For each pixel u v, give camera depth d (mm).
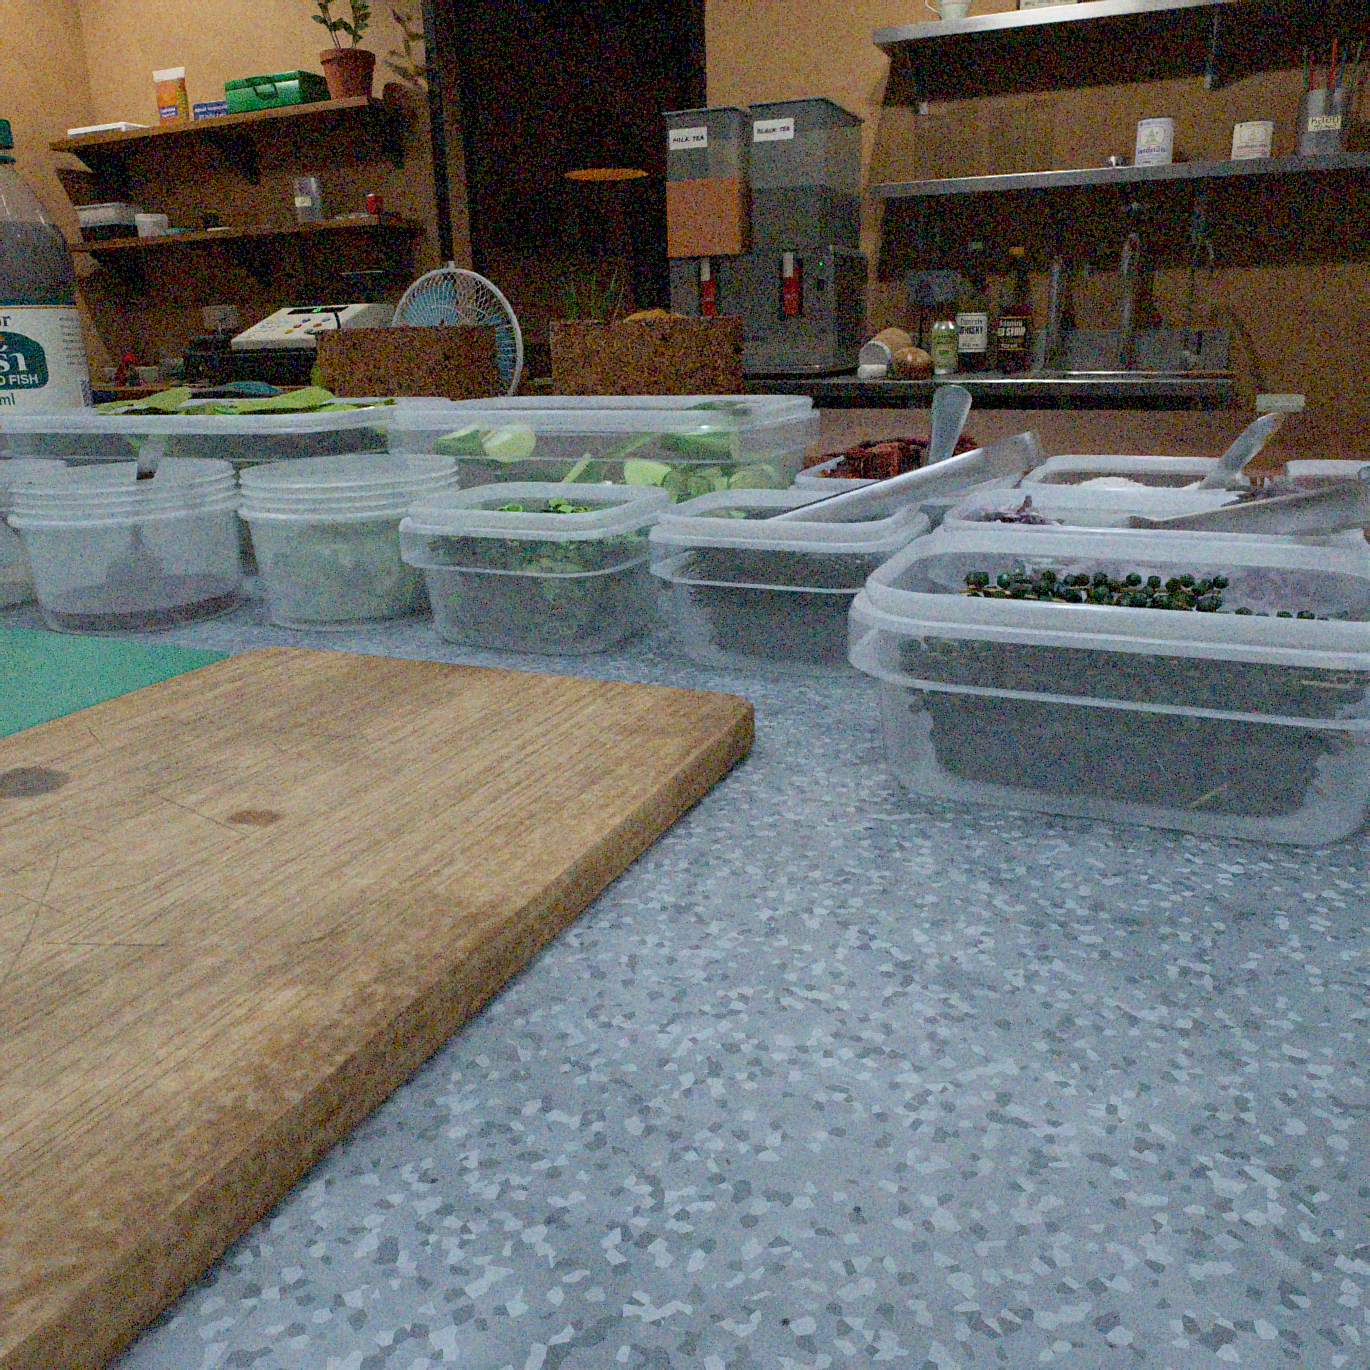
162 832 268
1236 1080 193
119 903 234
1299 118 2261
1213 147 2439
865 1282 154
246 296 3596
